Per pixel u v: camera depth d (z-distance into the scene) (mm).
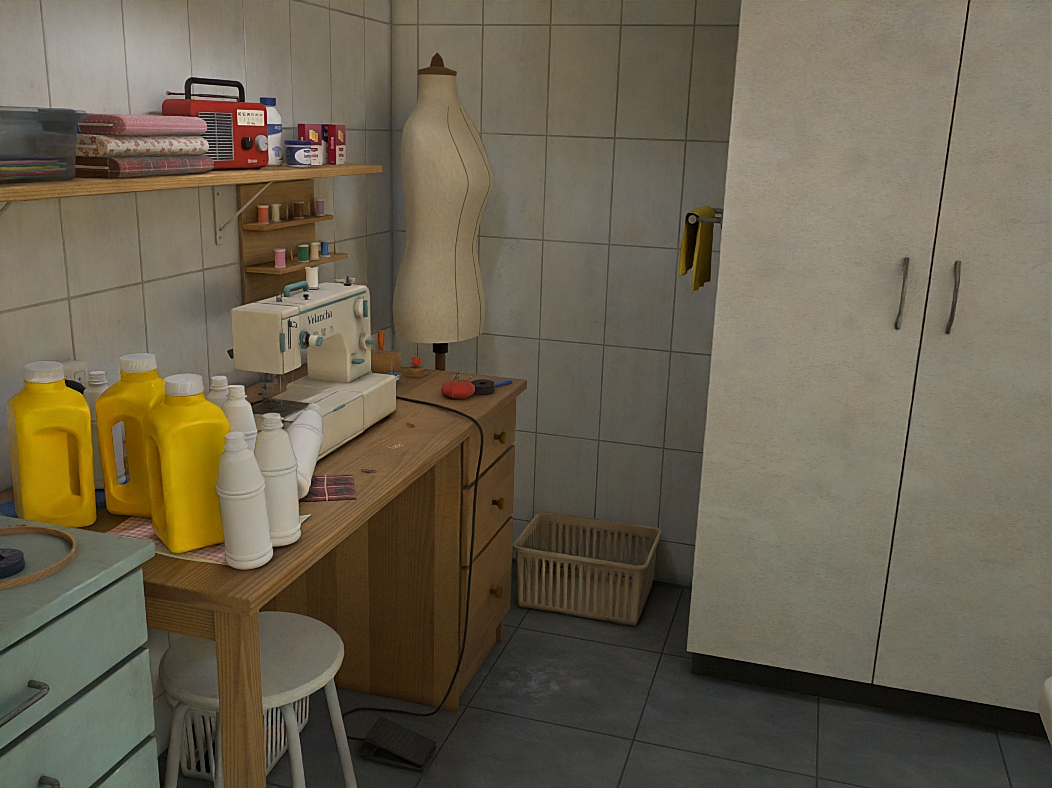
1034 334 2056
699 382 2883
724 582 2396
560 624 2793
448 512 2229
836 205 2107
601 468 3041
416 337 2637
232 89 2161
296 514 1469
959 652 2270
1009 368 2087
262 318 1757
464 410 2203
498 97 2847
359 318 2058
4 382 1633
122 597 1274
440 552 2262
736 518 2347
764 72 2083
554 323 2968
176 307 2053
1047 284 2025
